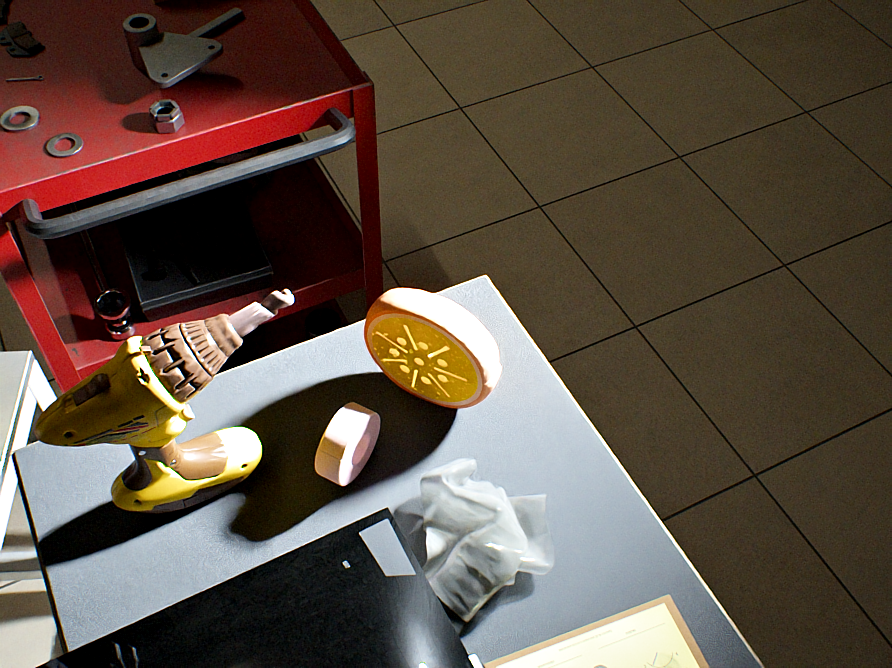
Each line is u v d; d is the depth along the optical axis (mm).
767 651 1629
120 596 777
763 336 2052
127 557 798
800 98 2556
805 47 2698
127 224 1554
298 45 1322
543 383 915
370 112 1241
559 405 899
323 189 1624
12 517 1759
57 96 1245
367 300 1526
